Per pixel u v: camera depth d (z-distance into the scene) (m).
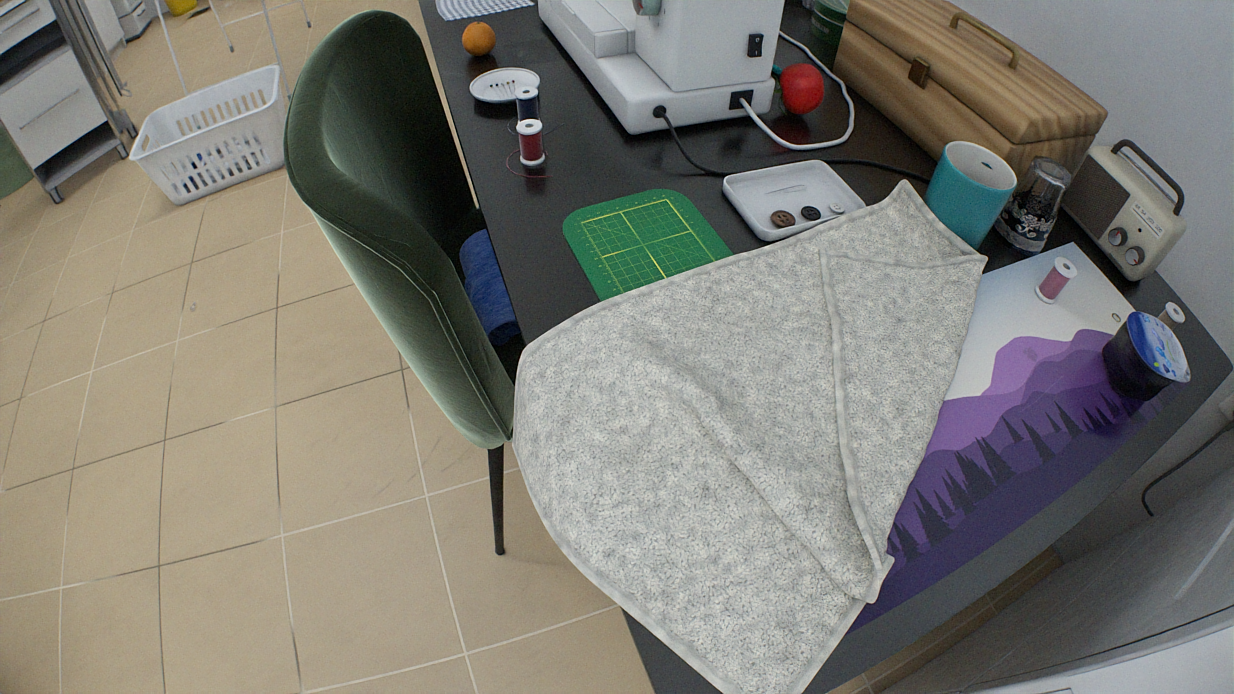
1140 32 0.575
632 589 0.329
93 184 1.853
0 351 1.300
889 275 0.487
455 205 0.869
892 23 0.602
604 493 0.365
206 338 1.343
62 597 0.880
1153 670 0.286
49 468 1.072
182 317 1.389
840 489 0.357
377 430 1.195
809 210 0.541
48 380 1.240
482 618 0.962
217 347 1.326
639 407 0.406
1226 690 0.217
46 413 1.171
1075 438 0.387
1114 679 0.325
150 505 1.047
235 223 1.632
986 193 0.441
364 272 0.416
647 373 0.403
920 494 0.365
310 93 0.474
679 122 0.619
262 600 0.949
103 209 1.733
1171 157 0.601
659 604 0.324
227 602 0.938
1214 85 0.490
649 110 0.593
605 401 0.411
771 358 0.431
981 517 0.351
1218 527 0.398
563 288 0.482
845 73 0.719
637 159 0.596
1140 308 0.483
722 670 0.299
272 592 0.961
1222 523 0.397
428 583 0.998
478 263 0.723
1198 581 0.336
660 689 0.296
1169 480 0.711
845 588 0.311
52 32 1.567
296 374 1.279
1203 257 0.591
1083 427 0.393
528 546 1.050
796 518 0.337
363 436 1.184
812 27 0.838
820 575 0.329
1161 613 0.336
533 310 0.467
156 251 1.564
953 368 0.413
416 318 0.439
